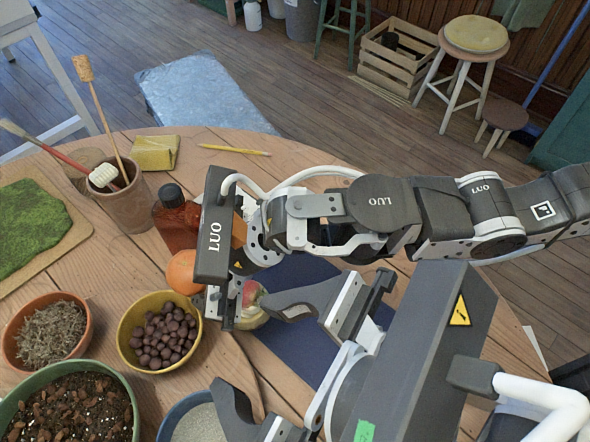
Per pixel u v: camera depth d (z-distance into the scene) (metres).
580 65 1.883
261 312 0.599
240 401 0.262
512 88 2.175
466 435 0.536
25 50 2.667
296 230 0.359
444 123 2.058
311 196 0.369
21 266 0.691
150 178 0.809
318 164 0.818
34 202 0.764
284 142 0.857
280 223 0.375
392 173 1.972
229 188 0.403
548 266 1.663
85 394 0.461
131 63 2.552
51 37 2.748
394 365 0.154
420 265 0.179
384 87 2.343
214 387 0.272
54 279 0.686
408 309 0.167
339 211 0.364
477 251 0.411
